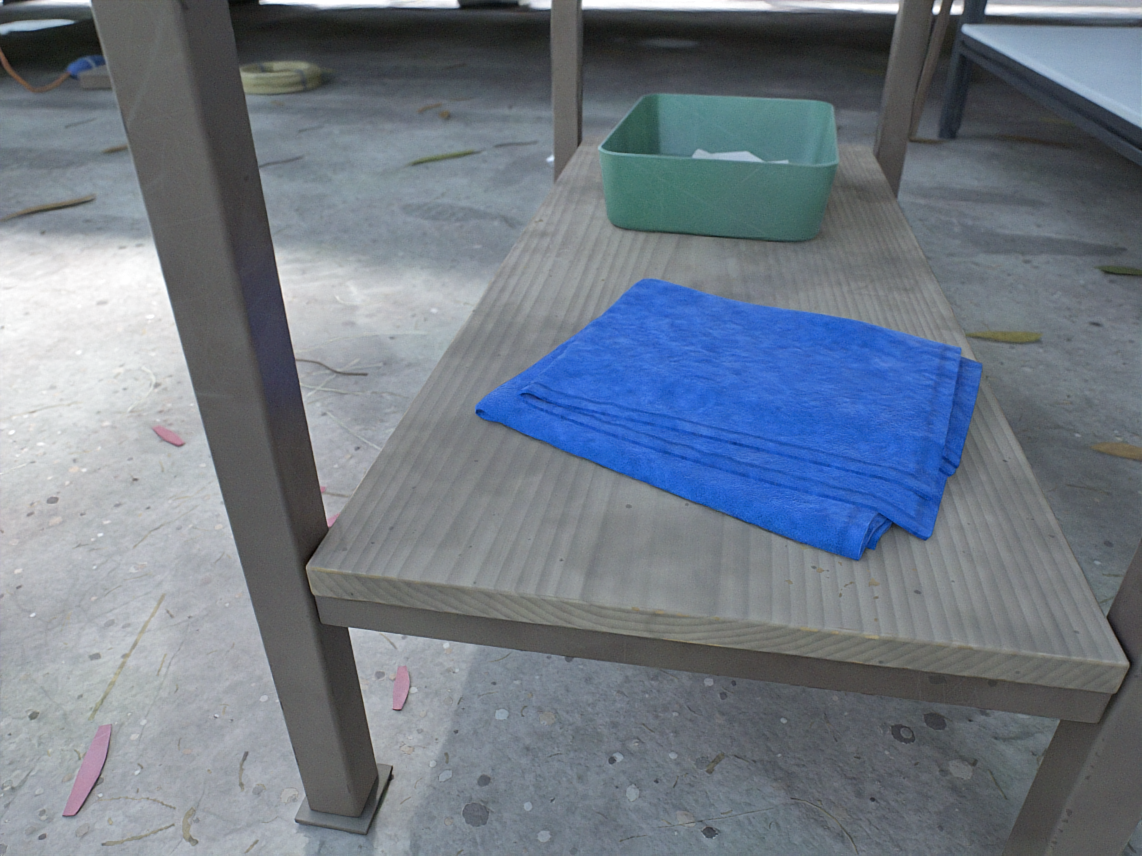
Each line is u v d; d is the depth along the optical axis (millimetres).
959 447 439
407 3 4323
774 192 690
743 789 503
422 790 503
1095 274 1179
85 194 1534
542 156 1726
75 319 1072
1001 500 413
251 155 311
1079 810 375
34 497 751
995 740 530
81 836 477
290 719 441
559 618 363
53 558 681
